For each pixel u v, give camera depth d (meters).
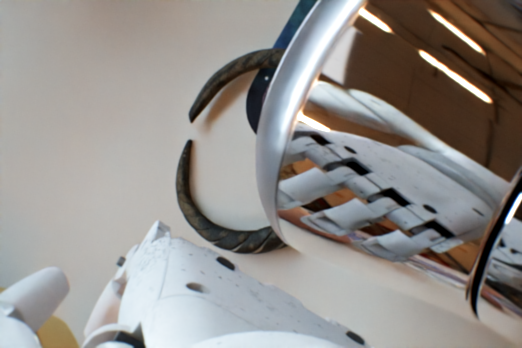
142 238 0.580
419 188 0.409
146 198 0.582
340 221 0.428
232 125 0.568
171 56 0.588
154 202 0.580
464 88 0.404
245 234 0.546
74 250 0.595
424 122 0.406
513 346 0.497
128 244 0.583
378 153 0.411
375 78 0.409
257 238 0.543
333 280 0.535
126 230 0.584
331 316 0.533
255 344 0.280
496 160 0.400
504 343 0.499
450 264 0.415
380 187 0.414
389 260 0.429
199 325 0.326
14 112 0.624
